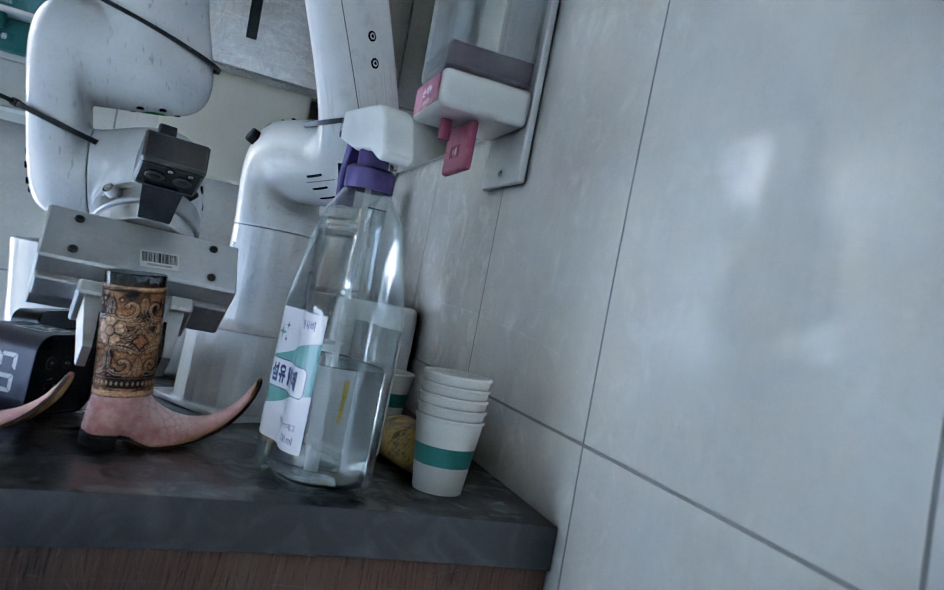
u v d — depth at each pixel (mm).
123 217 585
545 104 705
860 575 314
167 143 549
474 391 554
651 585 432
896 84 343
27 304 808
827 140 372
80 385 615
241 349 692
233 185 1283
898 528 303
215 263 602
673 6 528
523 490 598
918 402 304
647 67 543
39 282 548
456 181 922
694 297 441
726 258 422
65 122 606
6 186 1182
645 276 493
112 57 607
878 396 320
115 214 588
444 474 555
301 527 477
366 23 635
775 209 394
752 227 407
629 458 472
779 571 351
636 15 574
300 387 496
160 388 746
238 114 1244
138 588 454
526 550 529
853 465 325
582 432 530
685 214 465
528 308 653
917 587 293
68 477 458
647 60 545
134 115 1232
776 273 385
